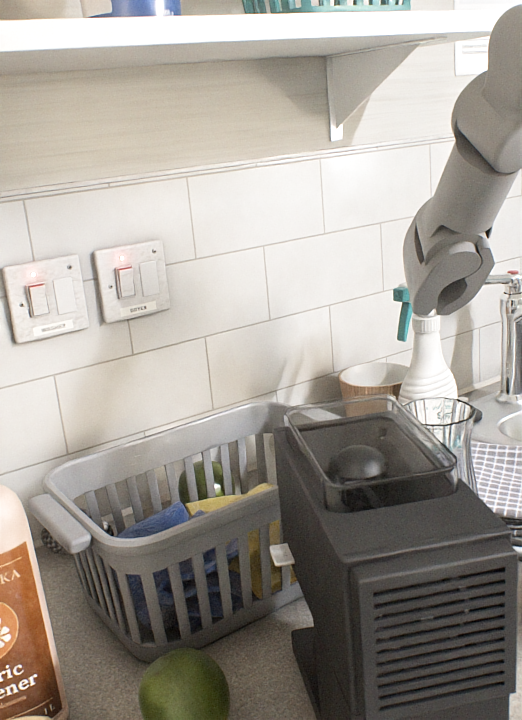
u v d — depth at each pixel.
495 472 0.876
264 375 1.072
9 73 0.817
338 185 1.074
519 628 0.717
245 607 0.746
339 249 1.097
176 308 0.978
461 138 0.721
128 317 0.935
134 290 0.927
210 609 0.732
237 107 0.978
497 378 1.332
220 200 0.981
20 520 0.588
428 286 0.818
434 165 1.161
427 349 0.985
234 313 1.026
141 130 0.917
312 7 0.798
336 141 1.069
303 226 1.057
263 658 0.710
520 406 1.209
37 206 0.860
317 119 1.046
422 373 0.988
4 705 0.603
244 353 1.047
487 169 0.707
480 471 0.876
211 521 0.682
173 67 0.922
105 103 0.888
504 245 1.278
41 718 0.495
